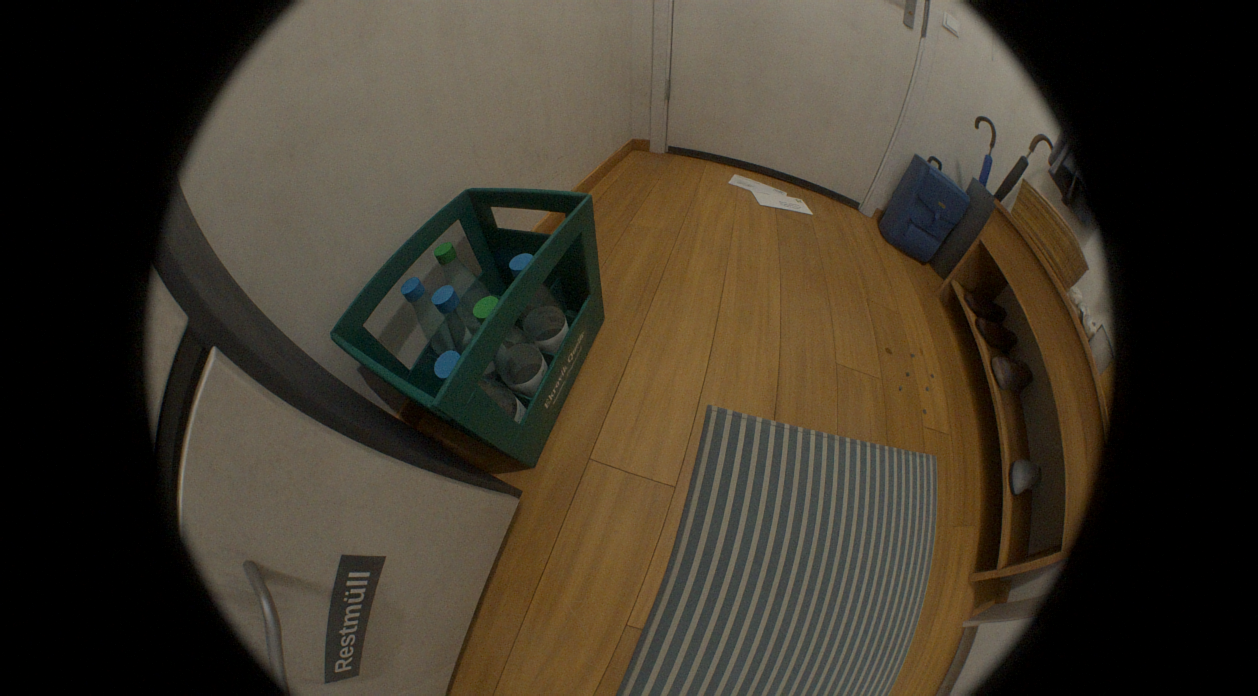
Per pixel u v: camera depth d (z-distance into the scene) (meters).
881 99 0.495
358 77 0.130
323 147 0.147
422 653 0.137
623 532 0.370
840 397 0.475
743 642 0.260
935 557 0.260
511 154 0.483
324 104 0.112
